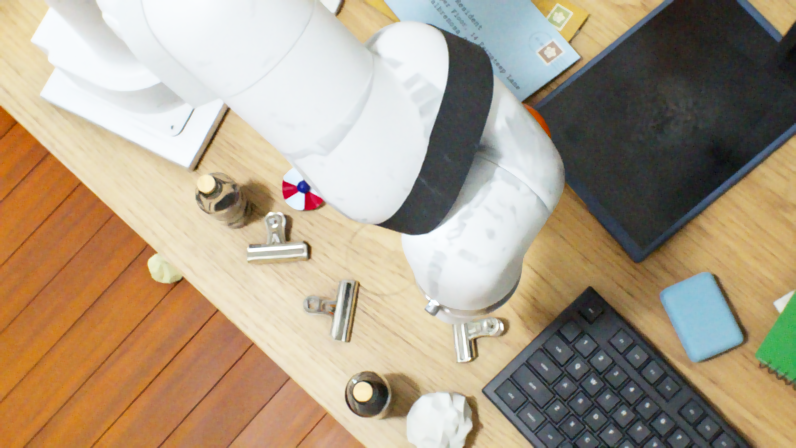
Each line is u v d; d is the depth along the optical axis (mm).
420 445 924
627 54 1008
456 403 927
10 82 1065
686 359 950
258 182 1020
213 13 545
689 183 975
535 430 935
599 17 1028
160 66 589
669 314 945
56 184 1834
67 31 972
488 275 658
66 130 1048
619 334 935
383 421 960
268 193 1017
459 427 921
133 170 1033
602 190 981
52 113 1054
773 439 928
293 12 566
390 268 990
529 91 1007
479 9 1032
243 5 548
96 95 1027
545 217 690
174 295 1773
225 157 1028
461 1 1036
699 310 937
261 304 993
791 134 979
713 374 945
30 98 1059
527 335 966
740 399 938
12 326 1785
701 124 987
